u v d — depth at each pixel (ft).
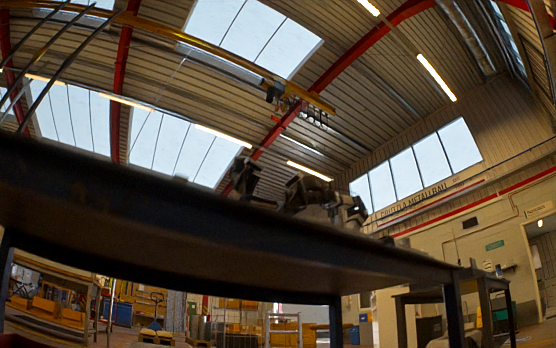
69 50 9.525
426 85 18.309
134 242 1.782
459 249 16.735
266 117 21.867
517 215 13.400
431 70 12.330
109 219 0.916
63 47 8.906
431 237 18.975
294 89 16.459
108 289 12.589
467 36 10.298
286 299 4.153
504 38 11.069
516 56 11.284
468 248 16.152
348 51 15.248
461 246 16.658
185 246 1.873
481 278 4.507
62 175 0.730
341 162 28.611
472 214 16.441
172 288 2.999
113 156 21.750
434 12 11.718
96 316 8.076
